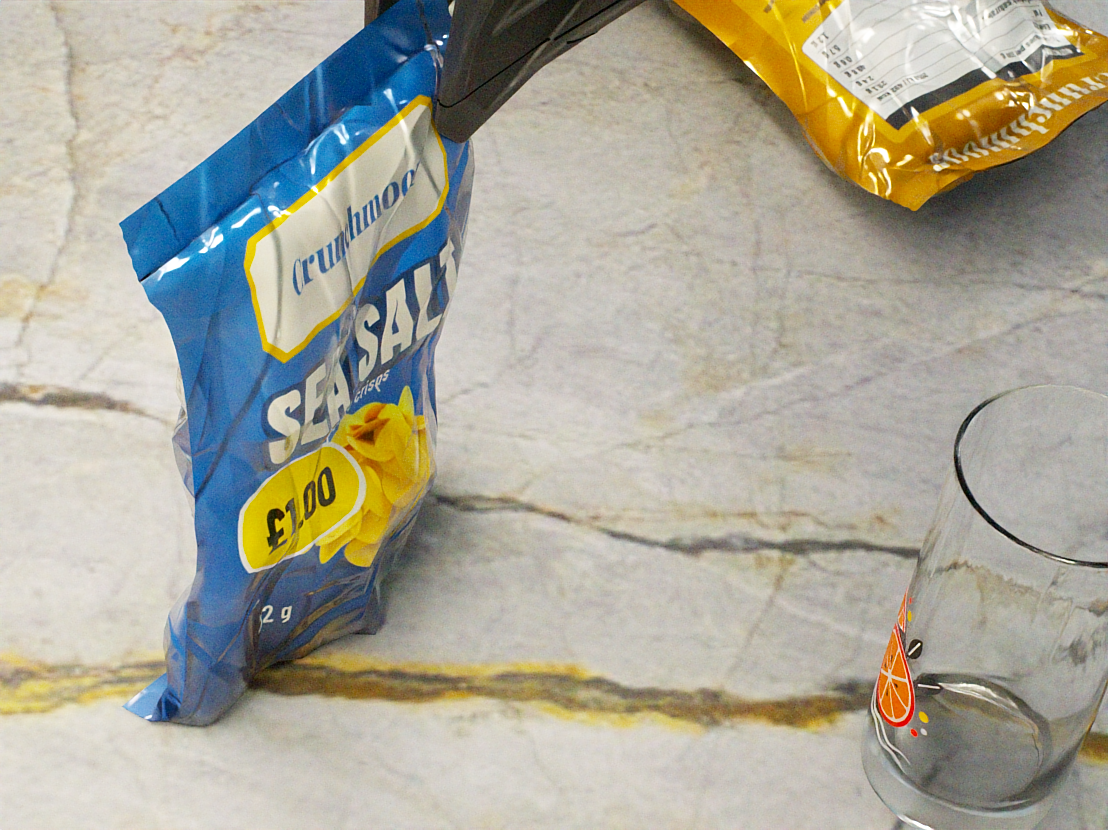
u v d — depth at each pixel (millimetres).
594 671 797
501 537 825
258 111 936
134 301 870
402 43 717
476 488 837
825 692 802
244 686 763
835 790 780
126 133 921
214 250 663
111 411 839
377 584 783
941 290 921
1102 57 960
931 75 931
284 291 678
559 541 827
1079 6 1033
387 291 726
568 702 788
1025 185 962
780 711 796
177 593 796
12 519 806
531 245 910
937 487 861
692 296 904
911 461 867
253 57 954
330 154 688
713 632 812
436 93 719
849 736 793
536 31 712
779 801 775
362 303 722
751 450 862
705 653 806
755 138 960
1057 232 947
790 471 858
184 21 962
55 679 770
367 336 727
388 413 749
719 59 985
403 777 764
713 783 776
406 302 736
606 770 774
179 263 658
